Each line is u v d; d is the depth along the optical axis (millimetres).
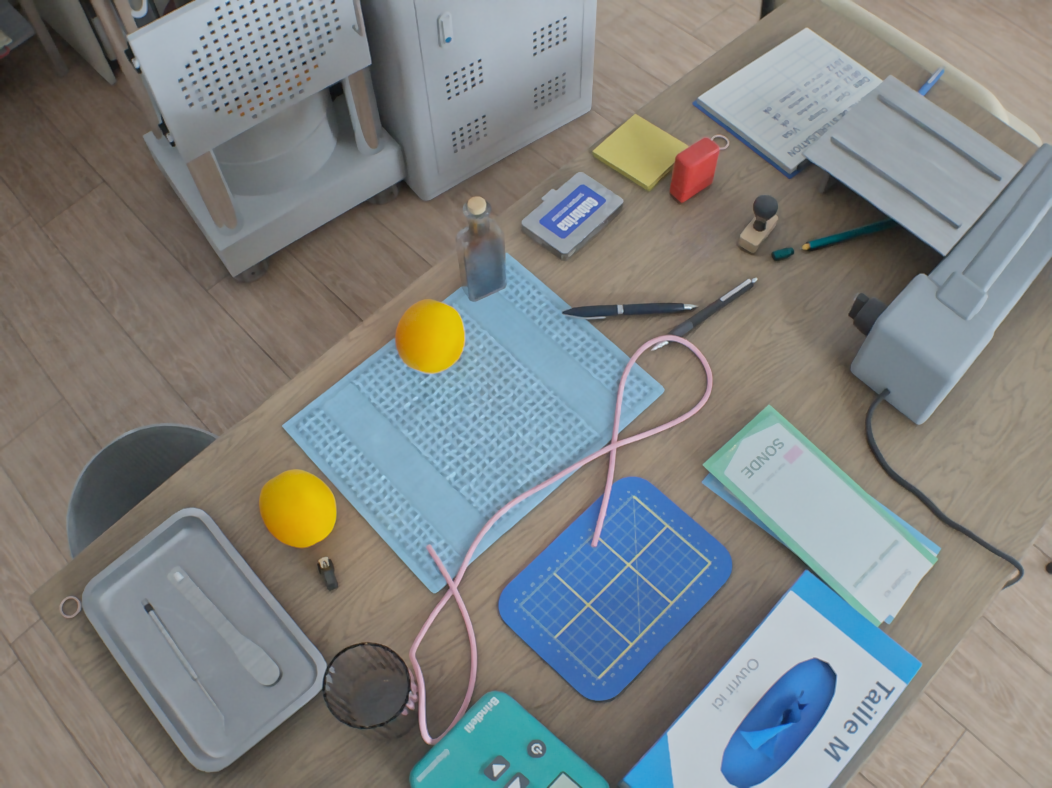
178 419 1838
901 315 794
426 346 841
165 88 1447
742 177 1002
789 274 942
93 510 1309
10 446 1815
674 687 752
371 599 793
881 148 945
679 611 780
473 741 703
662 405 875
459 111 1908
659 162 1002
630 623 776
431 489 837
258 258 1937
